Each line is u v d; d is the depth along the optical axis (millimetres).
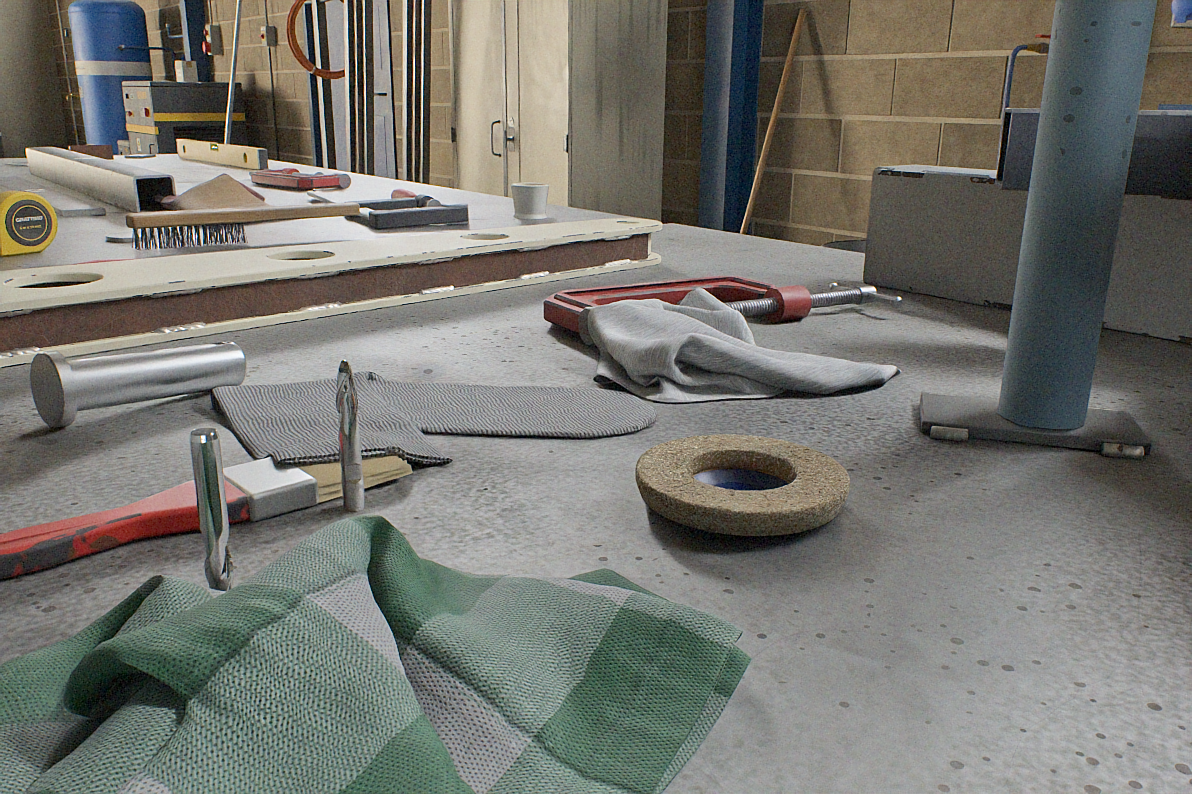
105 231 1331
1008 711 311
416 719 271
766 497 430
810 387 633
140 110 7379
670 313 717
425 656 299
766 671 331
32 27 13063
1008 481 499
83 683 268
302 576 296
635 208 4111
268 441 534
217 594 336
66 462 509
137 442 539
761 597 380
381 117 6231
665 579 394
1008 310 903
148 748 246
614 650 318
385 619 305
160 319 748
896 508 464
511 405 600
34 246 1142
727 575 398
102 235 1294
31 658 301
